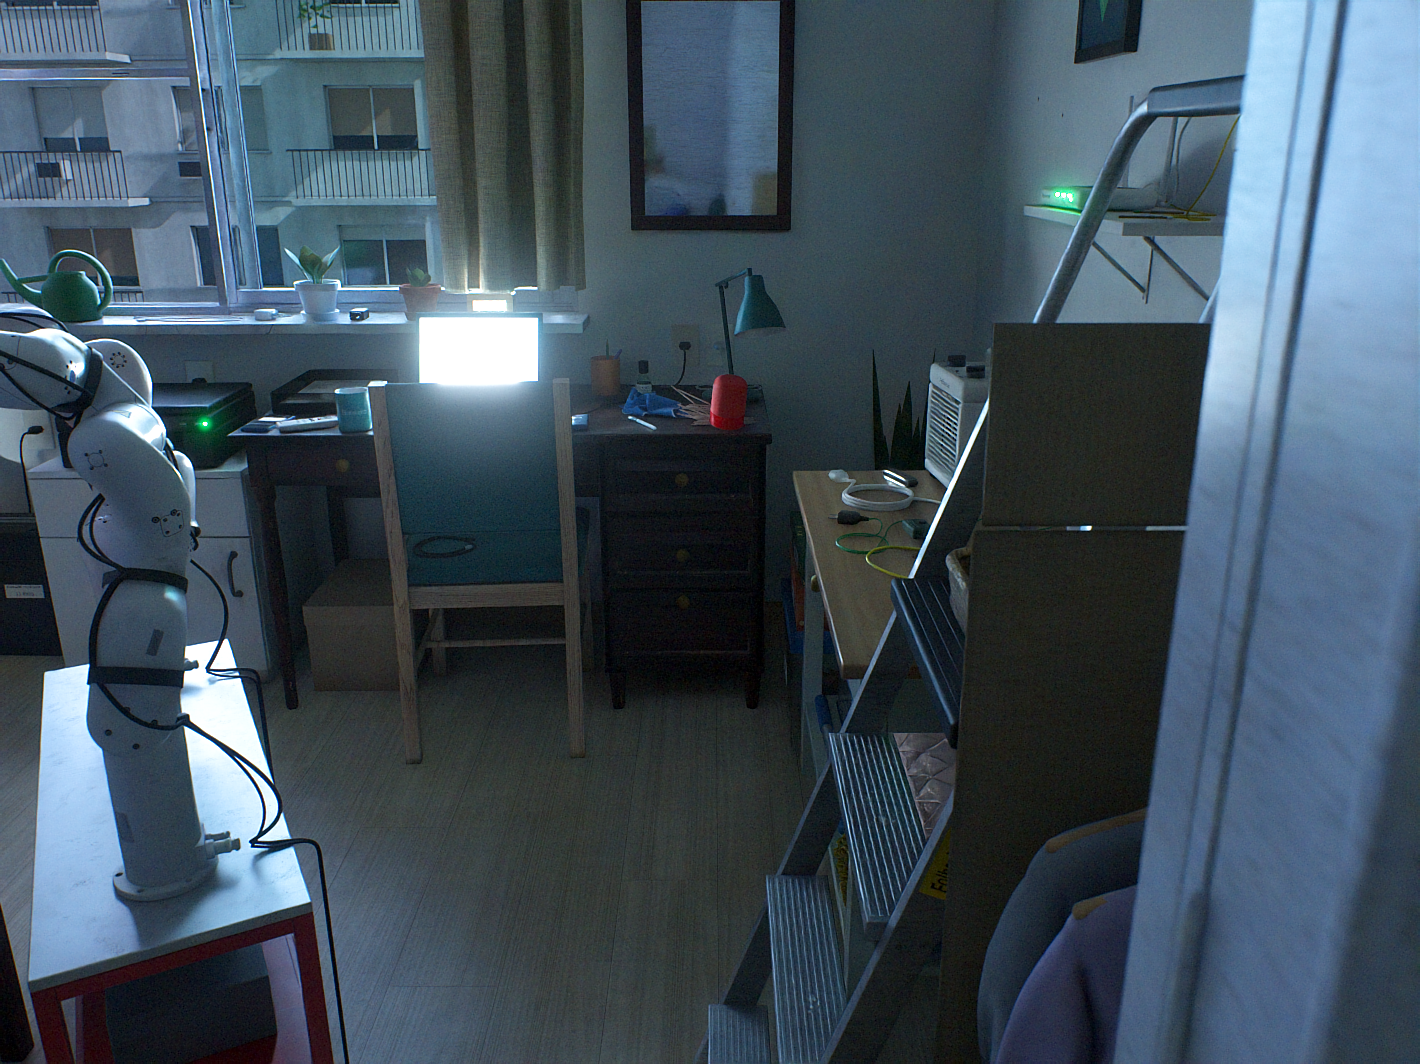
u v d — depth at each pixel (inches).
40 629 128.10
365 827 96.59
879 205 123.17
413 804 99.99
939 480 92.74
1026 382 33.79
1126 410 34.00
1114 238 82.33
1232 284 12.08
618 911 85.89
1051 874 33.61
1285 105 10.93
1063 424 34.10
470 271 117.54
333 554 132.56
